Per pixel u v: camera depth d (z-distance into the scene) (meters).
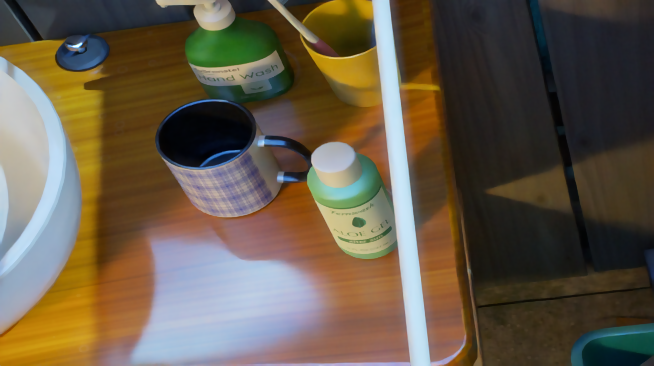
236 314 1.445
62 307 1.482
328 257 1.460
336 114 1.545
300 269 1.459
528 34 1.694
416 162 1.499
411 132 1.518
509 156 1.913
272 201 1.504
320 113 1.549
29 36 1.661
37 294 1.428
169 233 1.505
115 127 1.583
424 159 1.499
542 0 1.643
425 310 1.414
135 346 1.446
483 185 1.971
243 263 1.473
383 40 0.739
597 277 2.244
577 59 1.739
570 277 2.204
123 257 1.500
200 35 1.500
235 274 1.468
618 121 1.854
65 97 1.615
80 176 1.559
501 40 1.702
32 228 1.377
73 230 1.445
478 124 1.847
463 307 1.409
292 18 1.437
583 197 2.008
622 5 1.656
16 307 1.410
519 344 2.255
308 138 1.535
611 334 1.944
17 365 1.457
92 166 1.563
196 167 1.423
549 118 1.842
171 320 1.454
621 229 2.087
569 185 2.067
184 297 1.464
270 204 1.502
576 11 1.662
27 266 1.382
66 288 1.492
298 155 1.527
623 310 2.255
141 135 1.573
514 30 1.687
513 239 2.099
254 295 1.453
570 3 1.649
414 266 0.673
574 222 2.065
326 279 1.448
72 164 1.439
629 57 1.740
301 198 1.500
